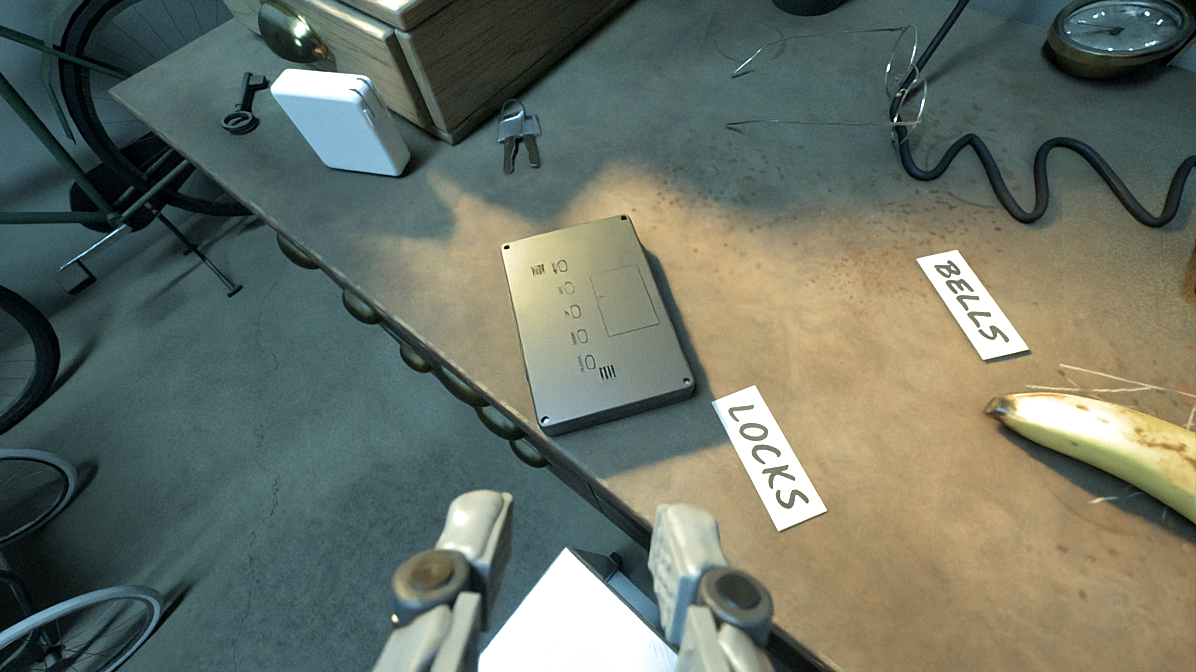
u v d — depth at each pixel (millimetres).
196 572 1117
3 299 1162
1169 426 235
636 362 285
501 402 305
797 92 421
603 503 688
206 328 1438
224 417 1297
